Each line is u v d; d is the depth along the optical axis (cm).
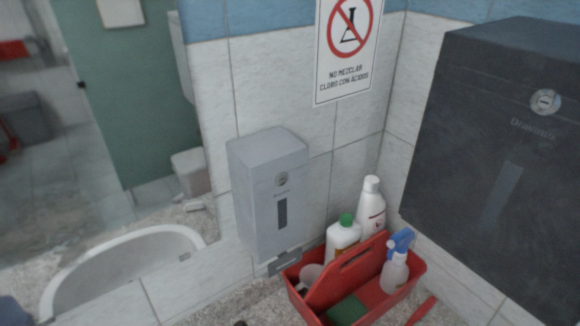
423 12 70.1
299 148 59.3
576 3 49.4
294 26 58.9
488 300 80.8
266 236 65.6
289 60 61.8
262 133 63.5
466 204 51.2
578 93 35.1
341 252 85.8
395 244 81.3
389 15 71.1
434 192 55.6
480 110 44.5
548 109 37.7
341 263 81.9
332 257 88.4
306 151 60.1
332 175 87.7
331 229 85.9
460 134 48.1
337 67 68.9
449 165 51.4
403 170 90.1
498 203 46.6
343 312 87.0
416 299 94.5
